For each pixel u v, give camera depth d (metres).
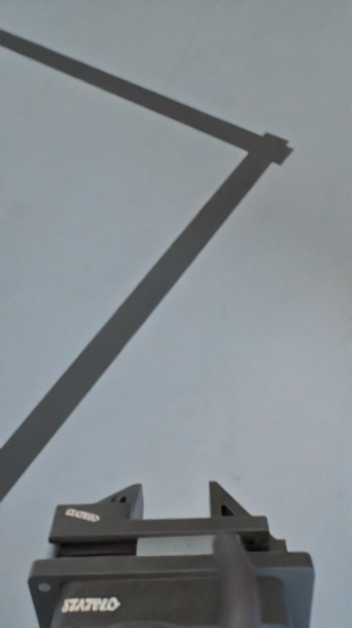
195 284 0.533
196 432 0.456
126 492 0.256
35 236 0.580
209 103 0.671
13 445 0.462
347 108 0.648
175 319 0.514
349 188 0.583
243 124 0.647
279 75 0.689
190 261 0.548
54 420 0.471
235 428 0.456
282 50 0.715
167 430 0.459
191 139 0.640
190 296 0.527
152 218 0.581
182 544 0.207
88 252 0.564
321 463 0.436
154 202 0.593
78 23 0.781
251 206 0.580
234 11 0.769
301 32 0.732
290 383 0.473
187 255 0.552
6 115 0.687
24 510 0.433
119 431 0.461
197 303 0.522
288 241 0.552
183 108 0.669
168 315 0.517
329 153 0.612
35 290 0.543
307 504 0.420
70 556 0.216
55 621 0.185
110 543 0.217
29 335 0.517
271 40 0.728
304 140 0.626
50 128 0.668
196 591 0.191
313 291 0.520
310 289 0.521
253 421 0.458
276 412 0.460
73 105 0.687
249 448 0.446
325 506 0.419
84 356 0.501
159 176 0.613
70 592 0.193
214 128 0.646
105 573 0.195
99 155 0.637
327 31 0.729
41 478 0.446
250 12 0.765
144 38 0.751
